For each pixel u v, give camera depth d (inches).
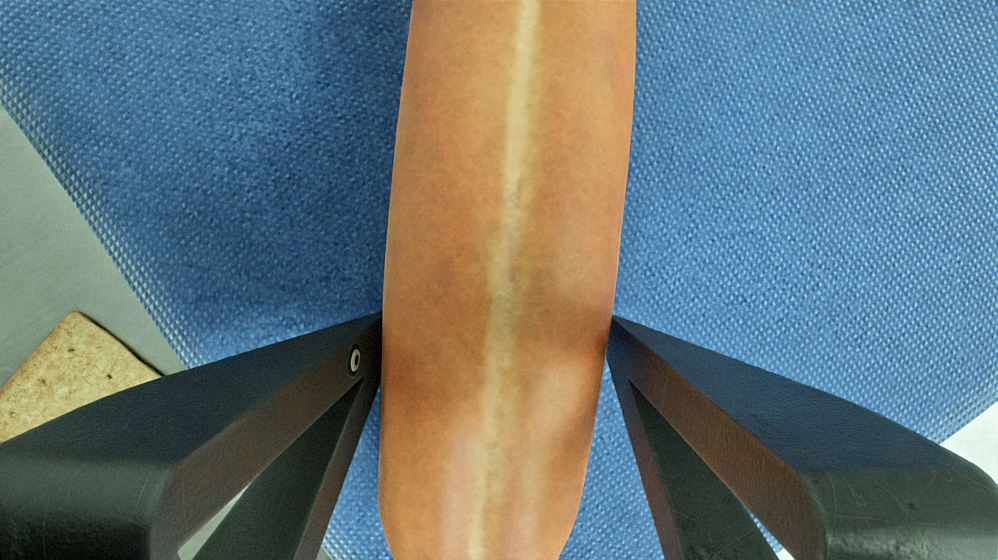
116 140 5.16
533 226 4.19
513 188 4.19
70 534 2.21
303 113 5.26
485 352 4.25
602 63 4.27
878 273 5.67
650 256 5.54
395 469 4.44
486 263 4.19
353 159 5.31
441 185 4.17
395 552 4.63
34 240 5.23
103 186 5.18
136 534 2.21
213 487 2.60
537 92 4.17
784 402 3.10
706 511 3.82
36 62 5.08
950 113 5.63
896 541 2.24
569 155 4.19
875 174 5.62
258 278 5.31
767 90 5.51
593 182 4.29
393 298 4.39
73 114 5.13
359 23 5.25
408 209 4.30
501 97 4.15
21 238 5.22
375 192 5.34
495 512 4.39
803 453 2.53
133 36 5.12
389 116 5.31
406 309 4.30
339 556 5.52
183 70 5.16
